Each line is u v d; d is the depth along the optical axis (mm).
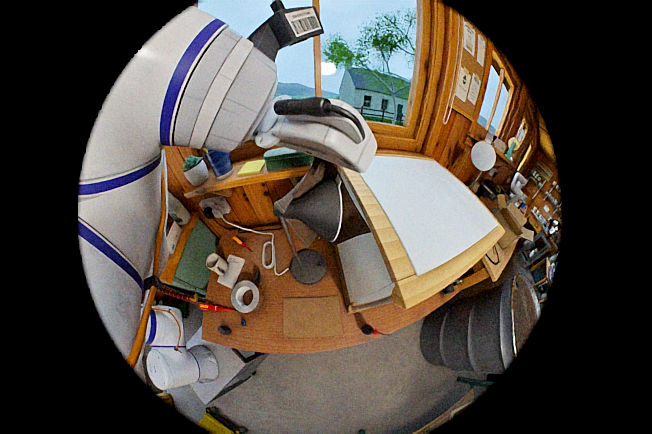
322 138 72
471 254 123
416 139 442
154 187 53
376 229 171
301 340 316
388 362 566
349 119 56
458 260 122
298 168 335
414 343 628
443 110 298
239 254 540
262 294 411
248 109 59
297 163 330
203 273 500
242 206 567
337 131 71
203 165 307
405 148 472
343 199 231
